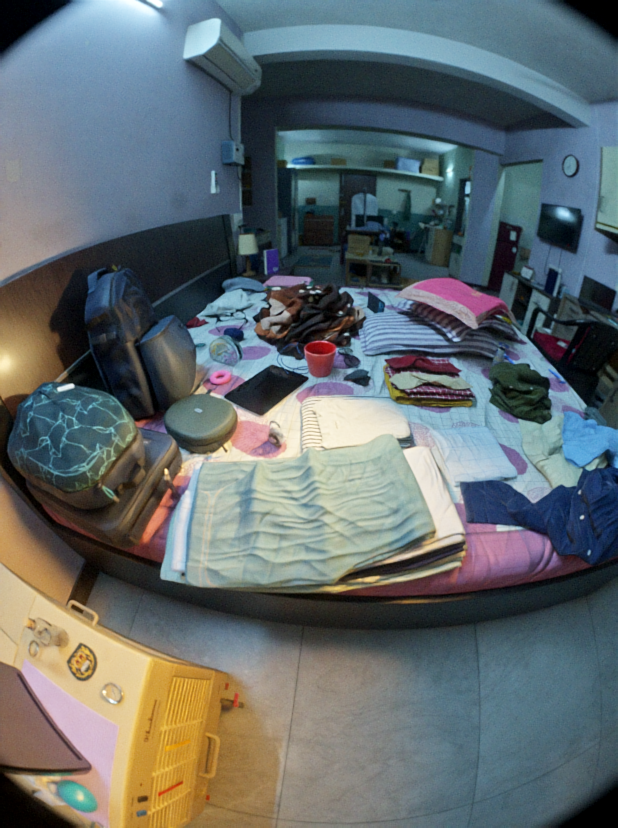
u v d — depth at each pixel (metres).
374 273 3.818
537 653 0.597
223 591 0.581
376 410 0.802
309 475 0.541
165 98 0.707
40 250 0.509
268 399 0.884
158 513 0.570
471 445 0.734
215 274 1.651
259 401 0.876
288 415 0.840
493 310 1.023
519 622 0.714
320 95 2.432
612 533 0.385
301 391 0.932
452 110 2.304
